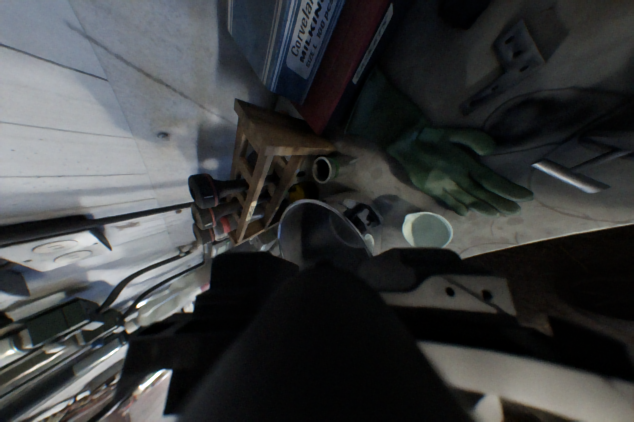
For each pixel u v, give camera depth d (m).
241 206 0.346
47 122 0.266
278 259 0.103
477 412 0.062
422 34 0.242
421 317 0.060
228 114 0.405
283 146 0.225
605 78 0.185
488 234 0.257
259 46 0.197
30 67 0.233
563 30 0.189
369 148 0.331
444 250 0.069
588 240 0.764
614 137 0.167
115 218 0.387
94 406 2.117
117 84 0.270
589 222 0.210
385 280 0.087
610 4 0.179
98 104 0.274
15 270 0.408
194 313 0.070
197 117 0.365
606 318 0.679
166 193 0.464
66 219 0.369
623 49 0.180
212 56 0.308
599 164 0.180
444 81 0.240
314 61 0.225
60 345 0.468
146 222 0.500
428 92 0.252
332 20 0.201
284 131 0.253
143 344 0.058
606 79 0.185
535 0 0.193
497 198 0.230
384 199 0.342
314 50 0.213
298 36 0.187
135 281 0.712
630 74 0.181
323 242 0.422
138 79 0.277
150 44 0.260
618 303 0.698
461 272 0.058
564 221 0.218
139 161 0.362
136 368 0.058
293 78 0.223
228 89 0.363
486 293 0.056
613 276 0.743
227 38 0.304
